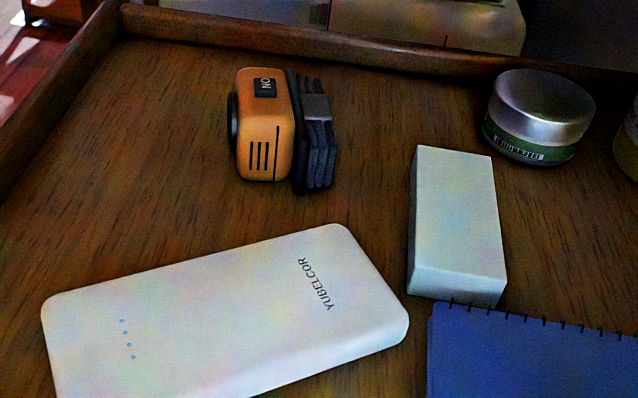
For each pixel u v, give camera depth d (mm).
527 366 257
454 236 299
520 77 394
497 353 260
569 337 271
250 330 250
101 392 223
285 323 255
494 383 249
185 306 256
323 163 328
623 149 386
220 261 276
